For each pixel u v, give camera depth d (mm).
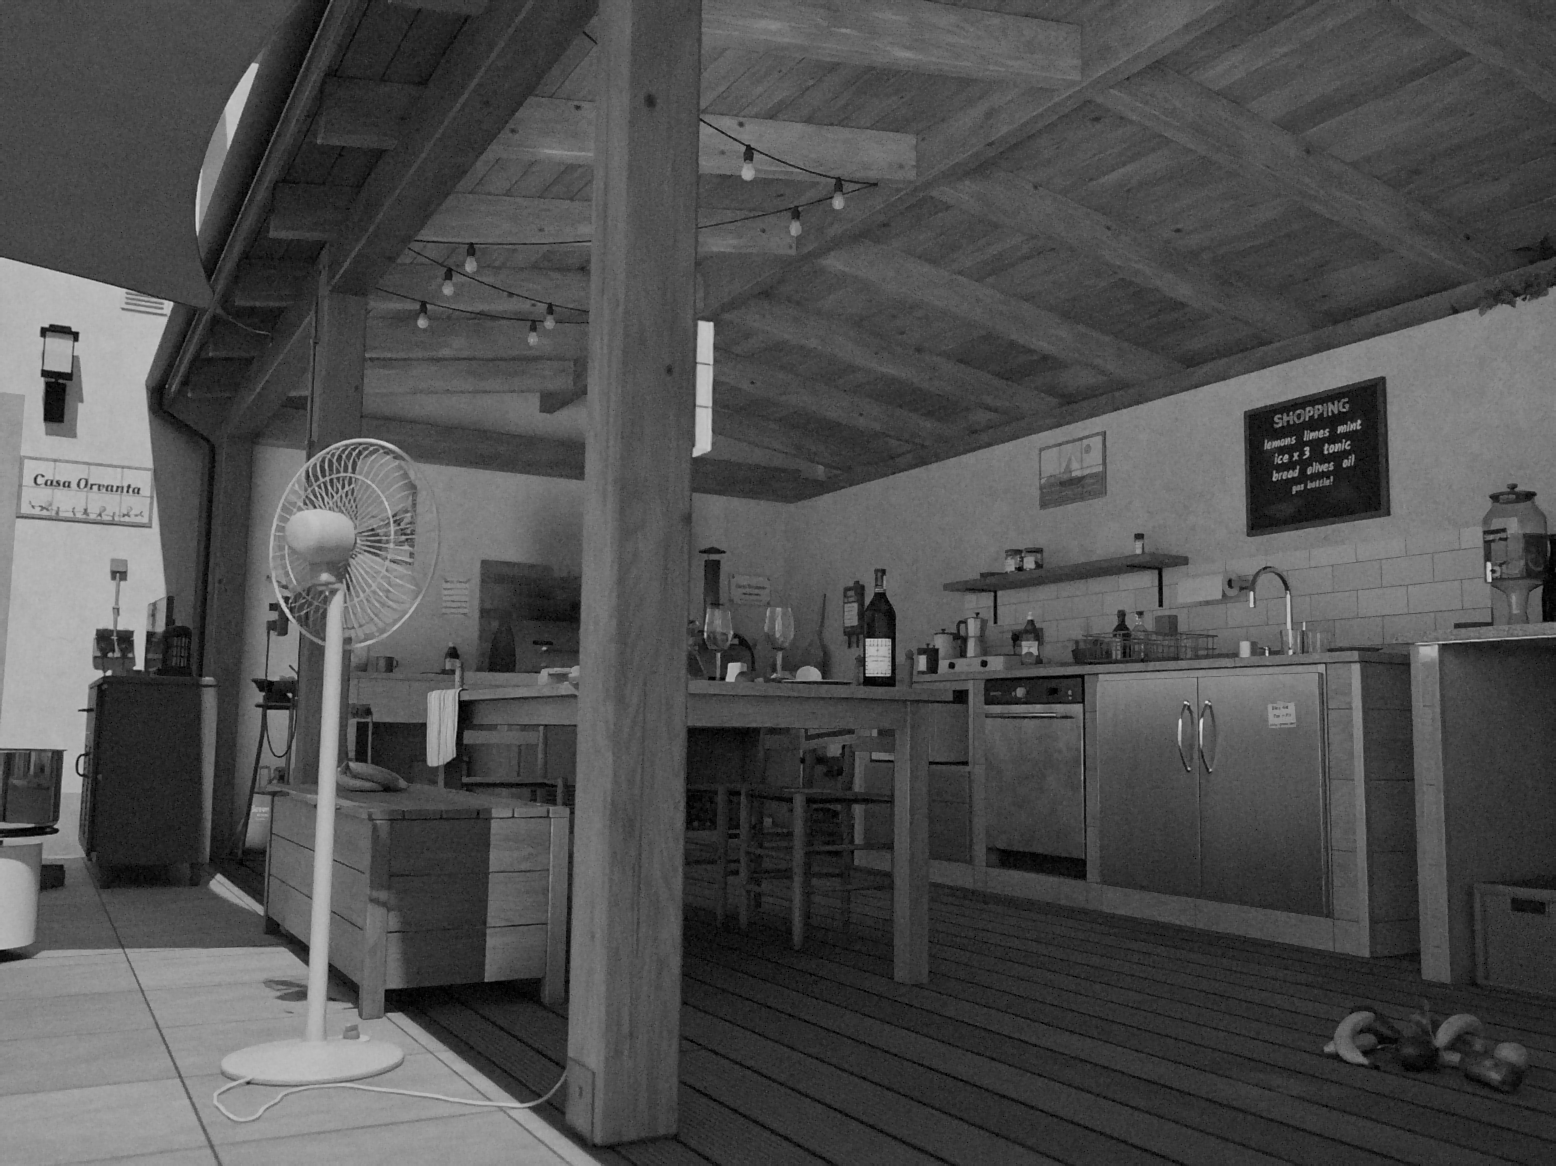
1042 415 6660
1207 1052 2727
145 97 3534
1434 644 3630
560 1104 2284
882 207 4728
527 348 6388
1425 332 4655
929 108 4336
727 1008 3097
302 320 4912
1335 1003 3266
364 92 3646
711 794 4520
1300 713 4188
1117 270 4999
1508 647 3776
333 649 2592
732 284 5714
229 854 6653
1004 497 6627
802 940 3962
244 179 4162
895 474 7489
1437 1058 2617
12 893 3548
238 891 5158
